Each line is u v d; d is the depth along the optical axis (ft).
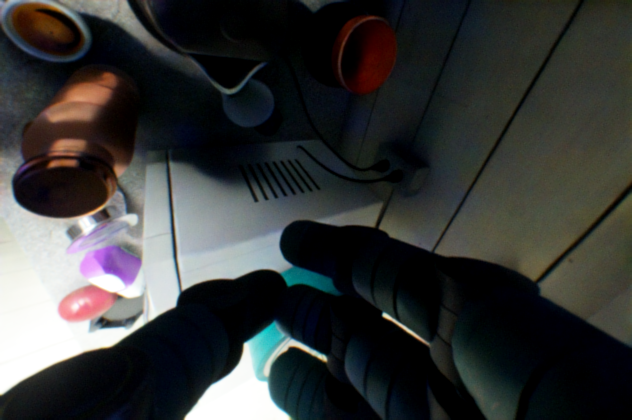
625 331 0.641
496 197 1.231
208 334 0.305
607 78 0.881
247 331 0.381
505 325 0.173
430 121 1.503
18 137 1.126
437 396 0.237
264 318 0.407
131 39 1.158
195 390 0.268
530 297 0.199
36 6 0.878
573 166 0.980
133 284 1.618
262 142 1.820
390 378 0.278
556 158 1.021
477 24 1.224
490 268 0.255
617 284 0.914
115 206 1.361
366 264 0.317
